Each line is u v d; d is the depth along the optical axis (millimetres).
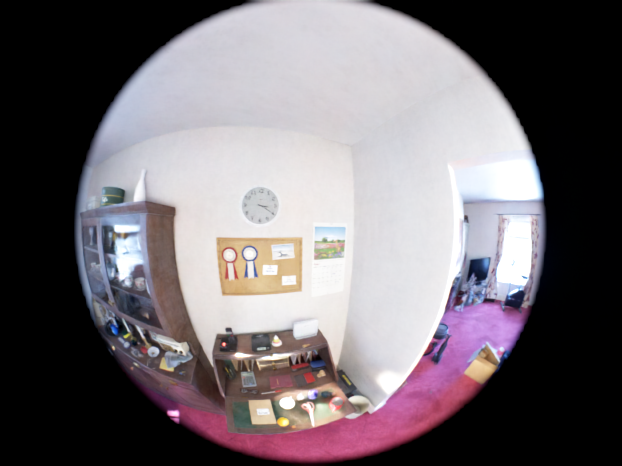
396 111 592
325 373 703
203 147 724
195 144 695
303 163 996
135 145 410
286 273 964
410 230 657
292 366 736
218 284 803
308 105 665
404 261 686
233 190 832
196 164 718
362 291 1017
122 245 415
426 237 560
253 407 320
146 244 377
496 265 1287
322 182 1053
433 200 516
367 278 978
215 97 459
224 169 800
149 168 544
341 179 1113
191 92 336
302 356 898
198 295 742
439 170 459
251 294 871
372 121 756
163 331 367
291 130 941
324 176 1058
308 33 162
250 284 875
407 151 622
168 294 504
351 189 1150
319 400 444
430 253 533
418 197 600
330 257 1089
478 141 211
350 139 1037
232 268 831
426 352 1063
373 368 709
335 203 1097
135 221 340
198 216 750
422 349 437
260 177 892
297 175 983
